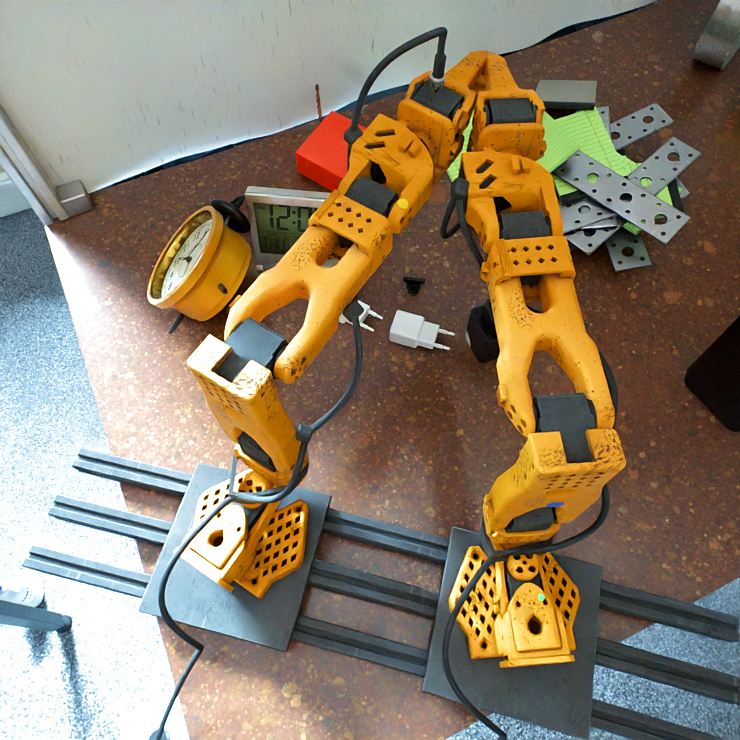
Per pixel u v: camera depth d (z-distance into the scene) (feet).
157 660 3.921
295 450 1.515
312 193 2.195
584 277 2.418
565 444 1.174
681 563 1.944
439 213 2.560
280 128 2.747
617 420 2.153
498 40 2.914
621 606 1.823
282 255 2.364
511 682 1.716
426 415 2.157
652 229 2.248
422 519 1.996
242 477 1.909
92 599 4.079
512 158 1.459
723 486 2.052
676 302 2.367
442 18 2.665
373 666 1.810
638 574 1.928
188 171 2.651
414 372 2.232
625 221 2.322
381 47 2.684
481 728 3.765
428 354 2.266
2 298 5.101
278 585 1.823
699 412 2.168
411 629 1.854
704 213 2.556
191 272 2.012
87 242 2.482
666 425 2.146
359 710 1.762
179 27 2.233
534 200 1.445
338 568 1.863
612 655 1.776
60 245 2.474
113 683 3.866
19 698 3.836
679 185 2.401
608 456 1.146
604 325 2.322
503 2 2.756
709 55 2.782
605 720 1.697
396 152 1.468
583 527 1.989
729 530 1.990
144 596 1.811
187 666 1.708
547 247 1.351
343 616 1.868
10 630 4.000
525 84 2.891
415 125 1.509
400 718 1.754
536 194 1.433
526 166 1.428
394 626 1.857
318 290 1.329
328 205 1.392
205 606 1.799
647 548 1.963
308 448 2.101
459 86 1.505
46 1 1.989
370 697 1.776
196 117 2.551
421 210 2.566
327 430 2.131
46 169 2.428
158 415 2.155
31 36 2.043
